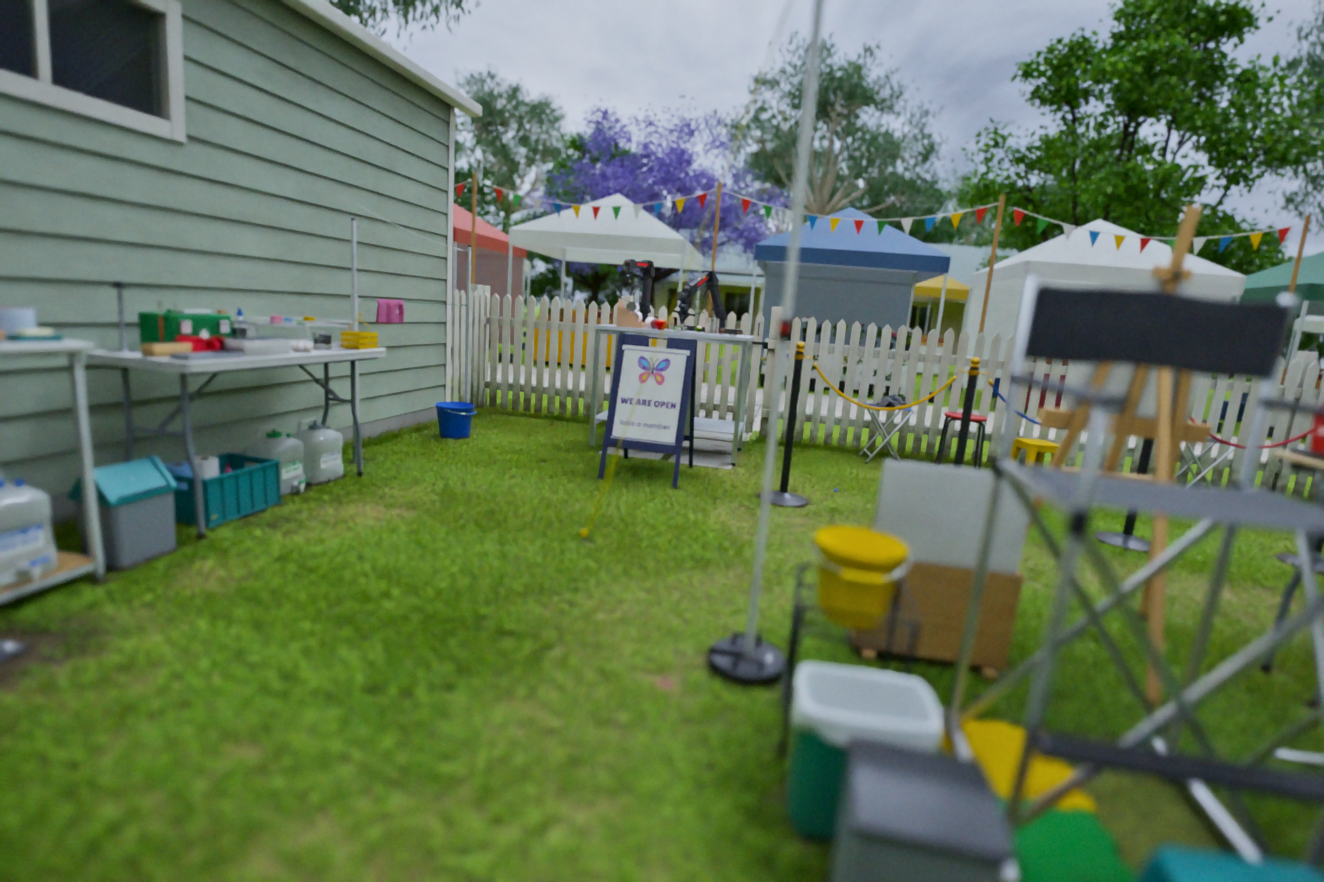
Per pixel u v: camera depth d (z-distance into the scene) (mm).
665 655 1921
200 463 2737
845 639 1422
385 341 4314
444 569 2390
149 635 1799
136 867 1078
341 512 2945
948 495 1871
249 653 1734
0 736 1347
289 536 2611
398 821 1238
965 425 3438
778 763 1483
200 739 1408
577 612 2153
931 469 1863
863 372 5151
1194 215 1900
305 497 3084
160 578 2136
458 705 1590
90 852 1092
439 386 5065
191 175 2807
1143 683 1957
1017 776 1179
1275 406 1314
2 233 2136
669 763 1464
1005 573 1888
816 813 1247
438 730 1515
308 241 3538
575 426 5497
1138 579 1471
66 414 2413
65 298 2358
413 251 4500
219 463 2937
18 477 2269
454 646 1891
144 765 1300
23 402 2256
